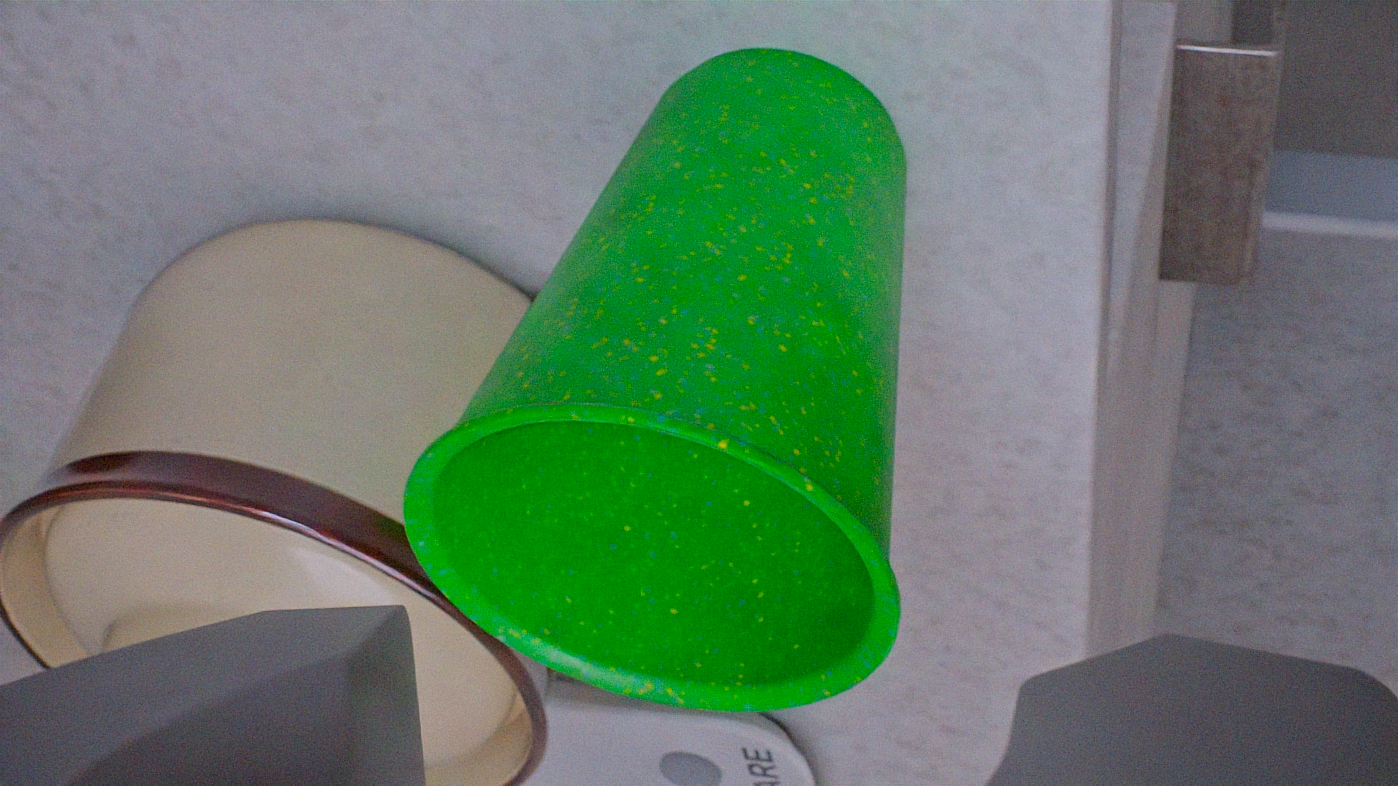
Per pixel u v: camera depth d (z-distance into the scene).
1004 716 0.561
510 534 0.378
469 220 0.454
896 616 0.340
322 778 0.140
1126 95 0.567
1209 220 0.657
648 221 0.356
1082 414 0.455
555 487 0.387
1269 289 1.454
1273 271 1.464
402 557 0.402
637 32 0.399
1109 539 0.568
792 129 0.373
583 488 0.391
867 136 0.383
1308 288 1.450
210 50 0.432
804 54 0.392
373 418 0.415
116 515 0.416
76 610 0.441
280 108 0.441
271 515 0.395
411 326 0.429
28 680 0.137
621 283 0.344
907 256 0.429
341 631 0.152
